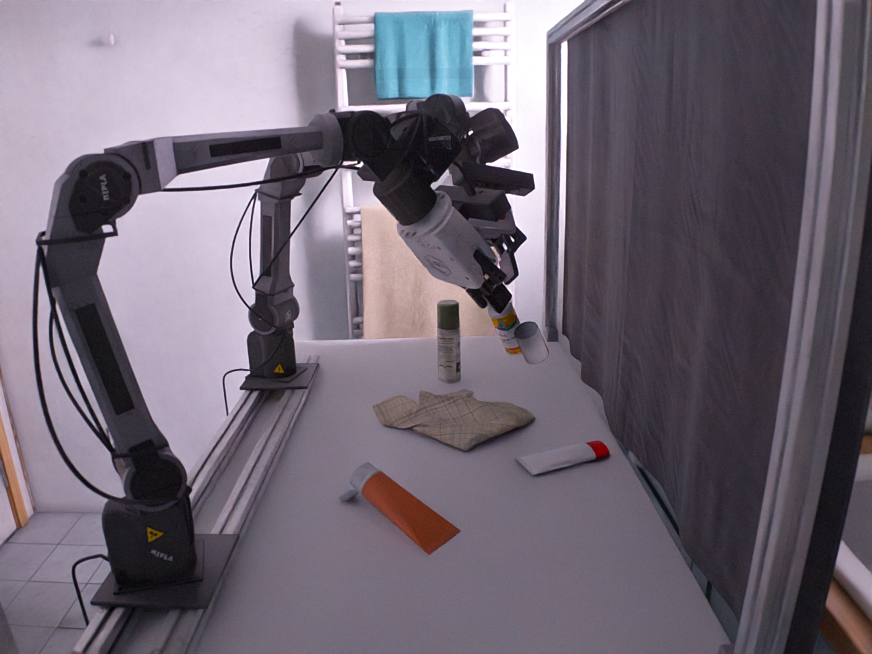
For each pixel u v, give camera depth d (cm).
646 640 62.6
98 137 188.4
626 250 98.4
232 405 214.6
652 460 93.3
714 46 65.9
